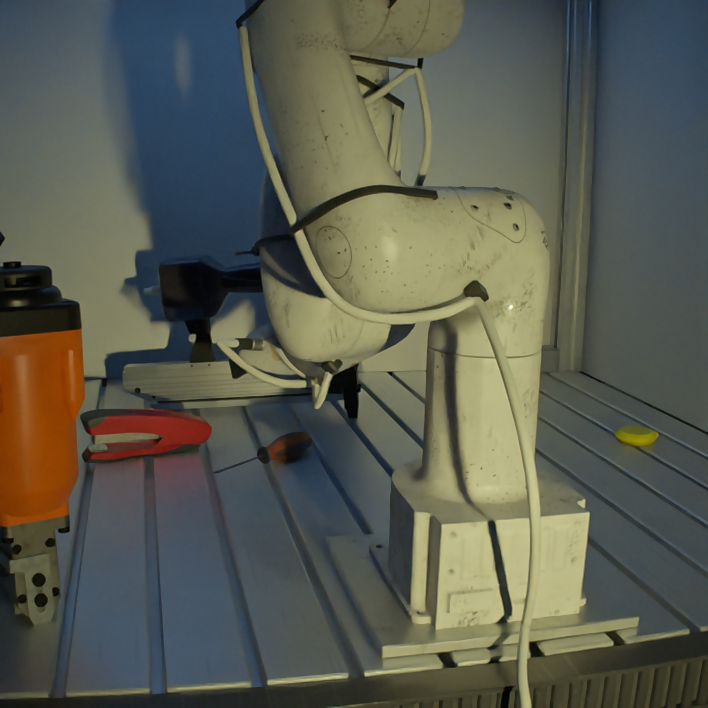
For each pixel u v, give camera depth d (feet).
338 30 1.843
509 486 2.045
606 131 4.358
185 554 2.363
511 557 1.935
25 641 1.865
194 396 3.745
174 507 2.695
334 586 2.206
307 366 2.492
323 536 2.515
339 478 3.001
